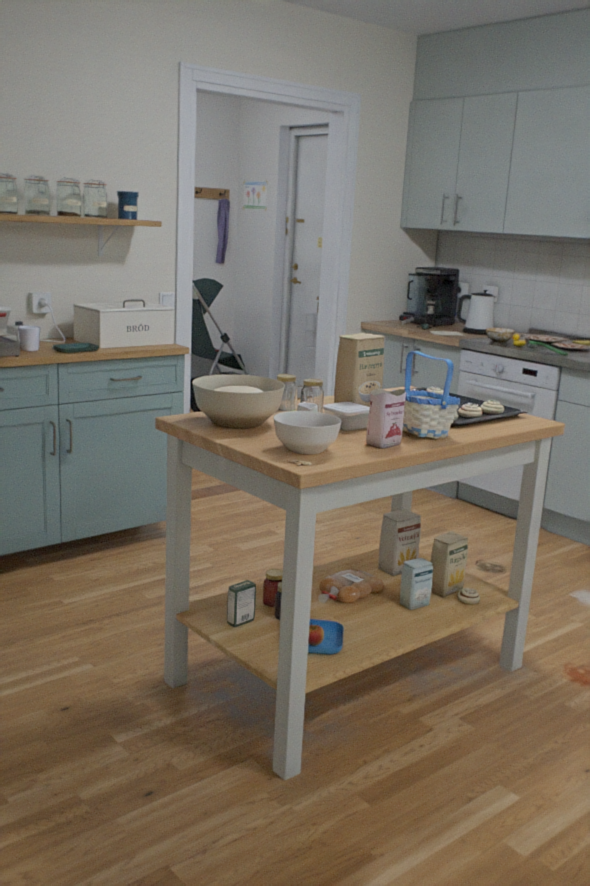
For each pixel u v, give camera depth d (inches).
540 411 165.18
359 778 92.74
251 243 266.48
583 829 86.67
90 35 143.90
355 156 185.95
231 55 161.80
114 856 79.78
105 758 93.86
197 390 96.61
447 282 198.69
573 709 108.28
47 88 141.35
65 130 144.85
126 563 145.48
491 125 177.39
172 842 81.93
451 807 88.90
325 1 164.65
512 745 100.09
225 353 264.08
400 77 190.00
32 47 138.35
